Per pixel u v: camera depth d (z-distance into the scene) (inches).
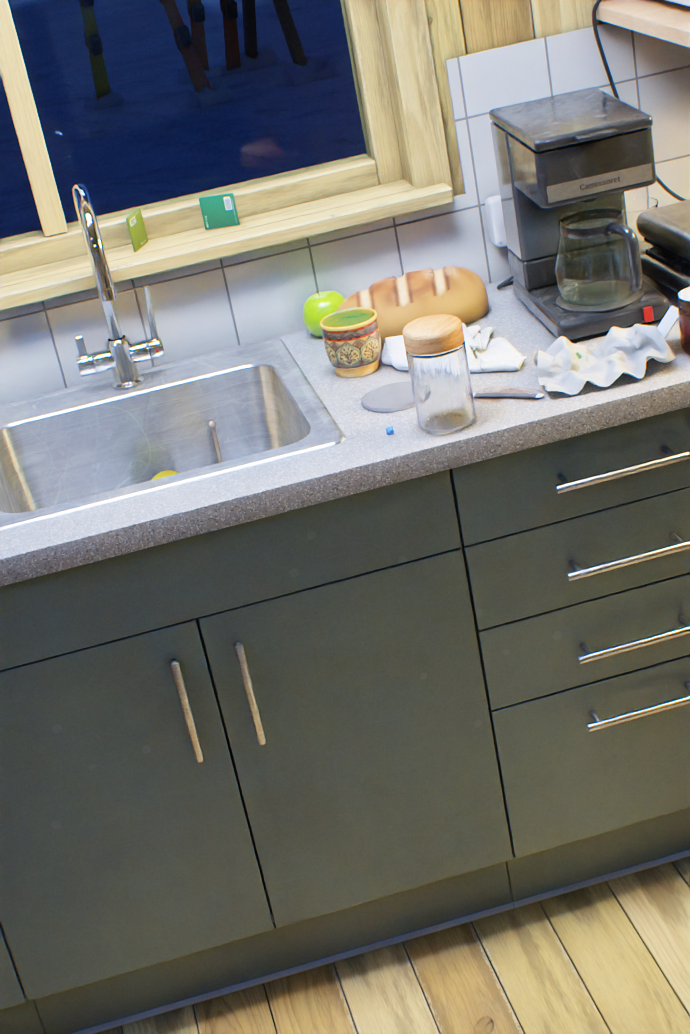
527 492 90.84
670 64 106.03
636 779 100.80
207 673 90.98
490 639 94.24
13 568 84.10
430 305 101.23
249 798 94.99
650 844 106.49
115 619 88.35
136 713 91.01
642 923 102.56
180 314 105.52
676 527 93.96
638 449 91.30
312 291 106.89
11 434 101.45
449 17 102.04
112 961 97.55
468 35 102.76
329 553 89.62
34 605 86.94
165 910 96.90
